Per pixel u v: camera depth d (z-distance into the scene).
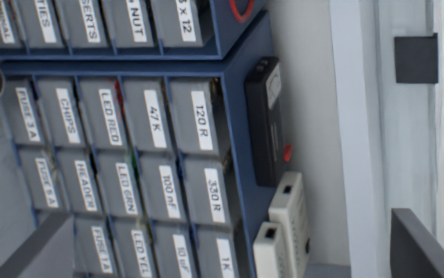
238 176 0.570
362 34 0.363
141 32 0.545
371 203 0.401
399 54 0.402
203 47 0.552
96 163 0.617
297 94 0.776
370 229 0.409
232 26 0.556
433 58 0.397
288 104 0.785
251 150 0.603
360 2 0.357
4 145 0.632
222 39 0.533
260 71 0.593
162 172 0.594
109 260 0.661
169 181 0.596
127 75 0.565
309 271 0.870
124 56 0.560
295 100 0.780
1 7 0.580
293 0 0.731
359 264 0.422
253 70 0.599
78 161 0.621
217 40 0.526
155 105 0.567
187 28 0.530
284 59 0.763
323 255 0.857
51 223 0.105
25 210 0.661
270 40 0.664
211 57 0.534
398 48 0.401
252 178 0.606
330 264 0.858
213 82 0.625
